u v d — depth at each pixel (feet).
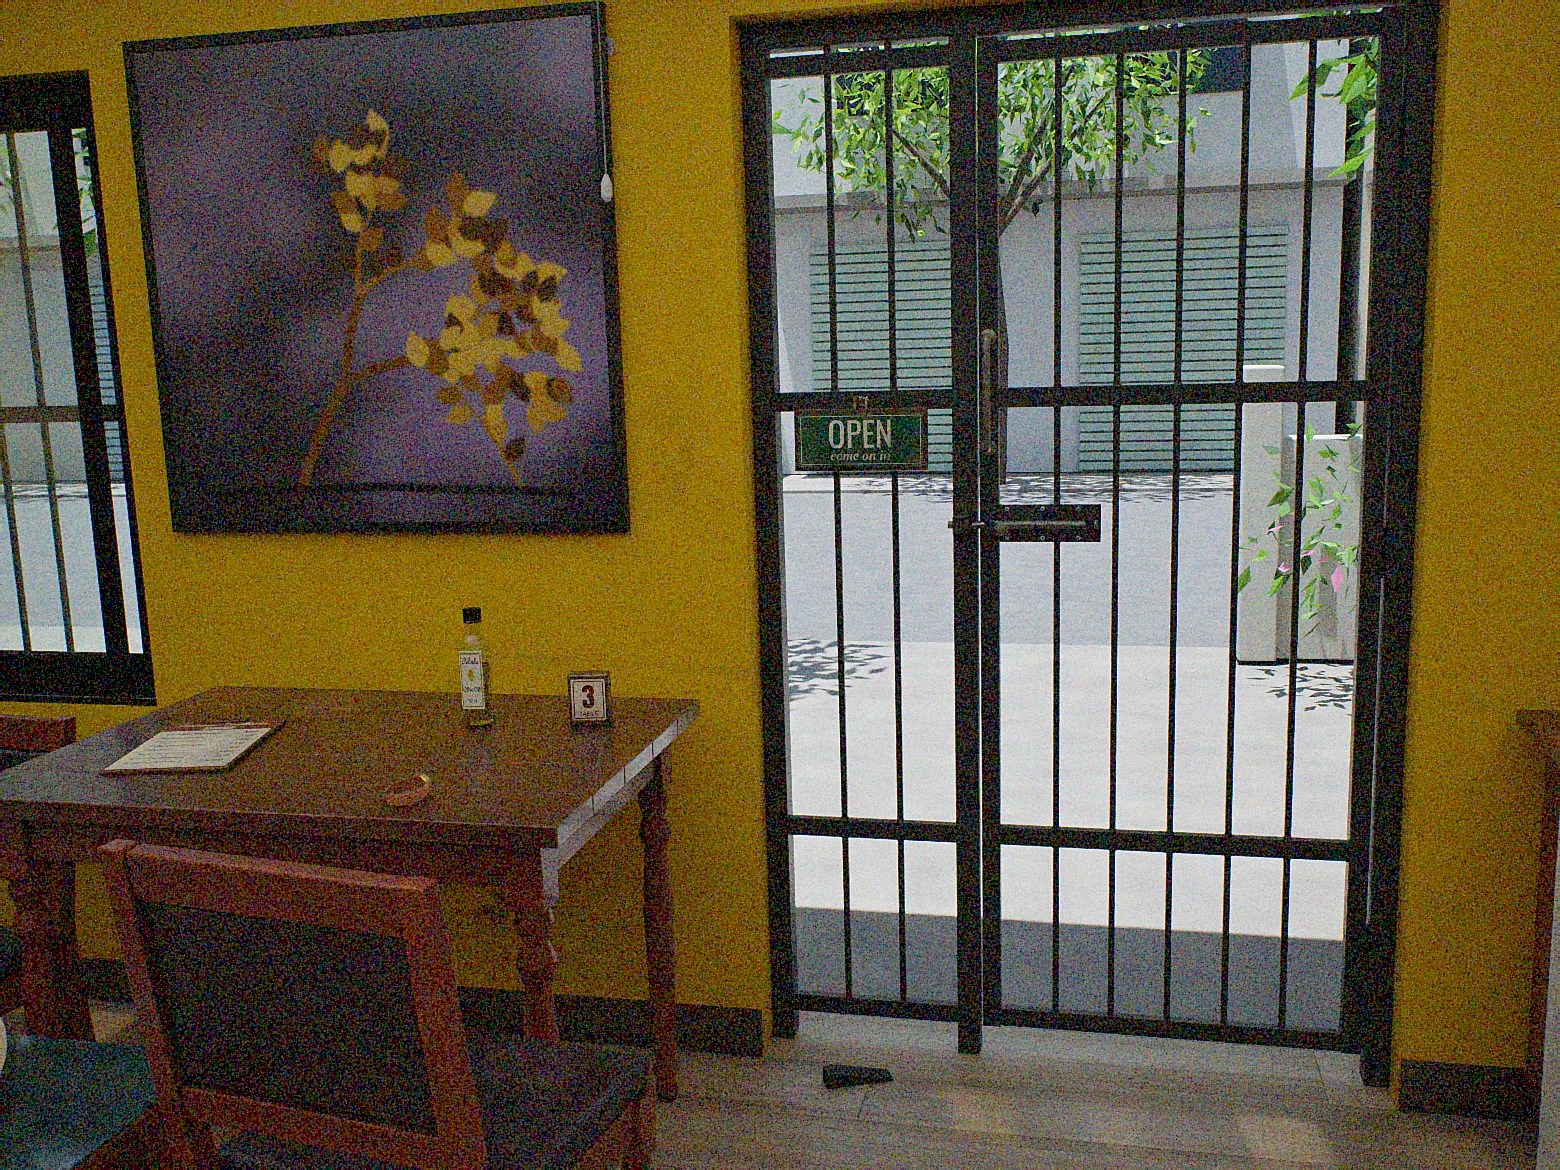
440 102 8.497
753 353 8.661
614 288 8.449
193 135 8.886
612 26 8.261
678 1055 9.233
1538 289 7.432
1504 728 7.845
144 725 8.234
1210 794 14.329
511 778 7.002
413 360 8.821
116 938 10.166
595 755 7.357
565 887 9.300
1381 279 7.846
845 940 9.262
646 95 8.287
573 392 8.627
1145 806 14.024
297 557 9.315
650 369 8.567
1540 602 7.693
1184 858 12.447
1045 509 8.455
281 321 8.973
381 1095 4.942
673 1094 8.661
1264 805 13.950
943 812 13.844
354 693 8.866
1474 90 7.338
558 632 8.998
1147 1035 8.917
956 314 8.354
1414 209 7.719
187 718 8.367
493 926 9.469
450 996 4.718
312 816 6.539
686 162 8.303
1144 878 12.017
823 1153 8.068
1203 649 20.879
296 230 8.844
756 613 8.883
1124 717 17.302
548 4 8.321
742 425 8.501
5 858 7.147
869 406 8.610
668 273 8.441
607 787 6.913
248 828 6.627
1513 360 7.517
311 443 9.074
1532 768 7.849
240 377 9.104
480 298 8.654
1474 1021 8.157
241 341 9.059
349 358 8.914
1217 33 7.837
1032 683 19.133
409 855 6.674
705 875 9.064
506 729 7.915
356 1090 4.980
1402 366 7.869
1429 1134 8.080
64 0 8.996
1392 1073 8.491
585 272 8.481
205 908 4.945
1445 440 7.658
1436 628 7.834
